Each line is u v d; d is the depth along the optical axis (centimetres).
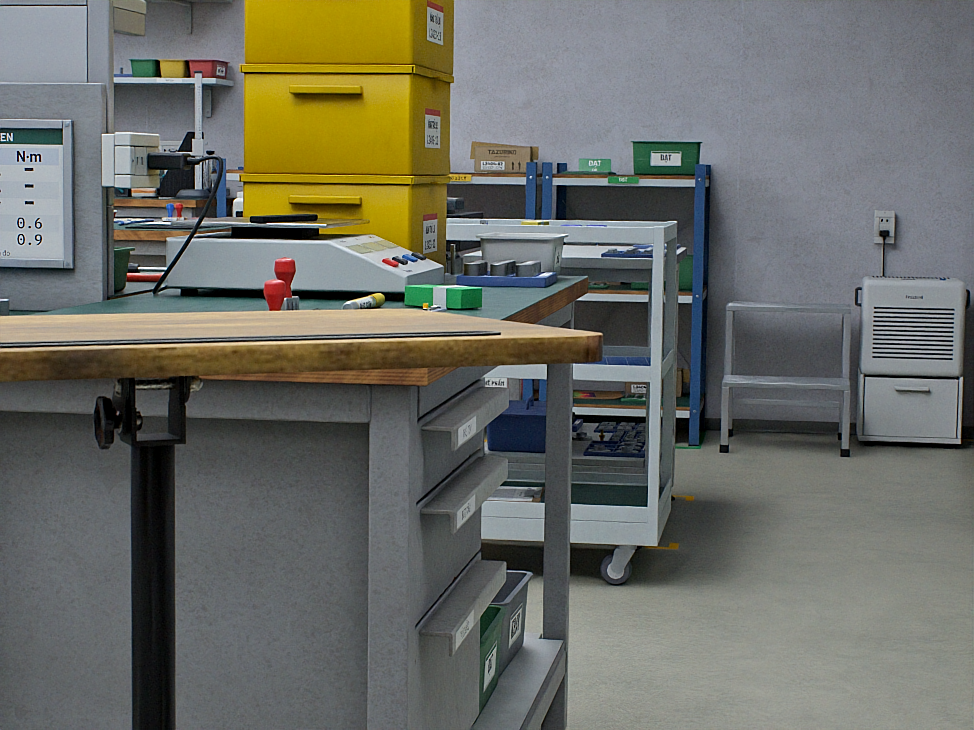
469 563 227.5
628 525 459.5
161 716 143.5
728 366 706.7
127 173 253.7
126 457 196.7
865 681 380.2
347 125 293.6
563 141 745.3
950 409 701.1
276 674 196.4
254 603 196.0
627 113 740.6
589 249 560.9
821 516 562.1
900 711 359.3
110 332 131.0
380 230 294.1
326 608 194.9
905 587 467.1
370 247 270.8
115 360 116.9
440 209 318.9
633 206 743.5
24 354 114.6
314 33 293.4
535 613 434.8
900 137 725.6
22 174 258.7
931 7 719.5
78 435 197.3
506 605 298.9
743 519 555.7
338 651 195.1
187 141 746.1
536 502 477.3
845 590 462.9
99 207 258.0
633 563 491.5
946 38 719.7
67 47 259.6
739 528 541.6
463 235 459.2
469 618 205.5
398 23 291.1
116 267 269.1
